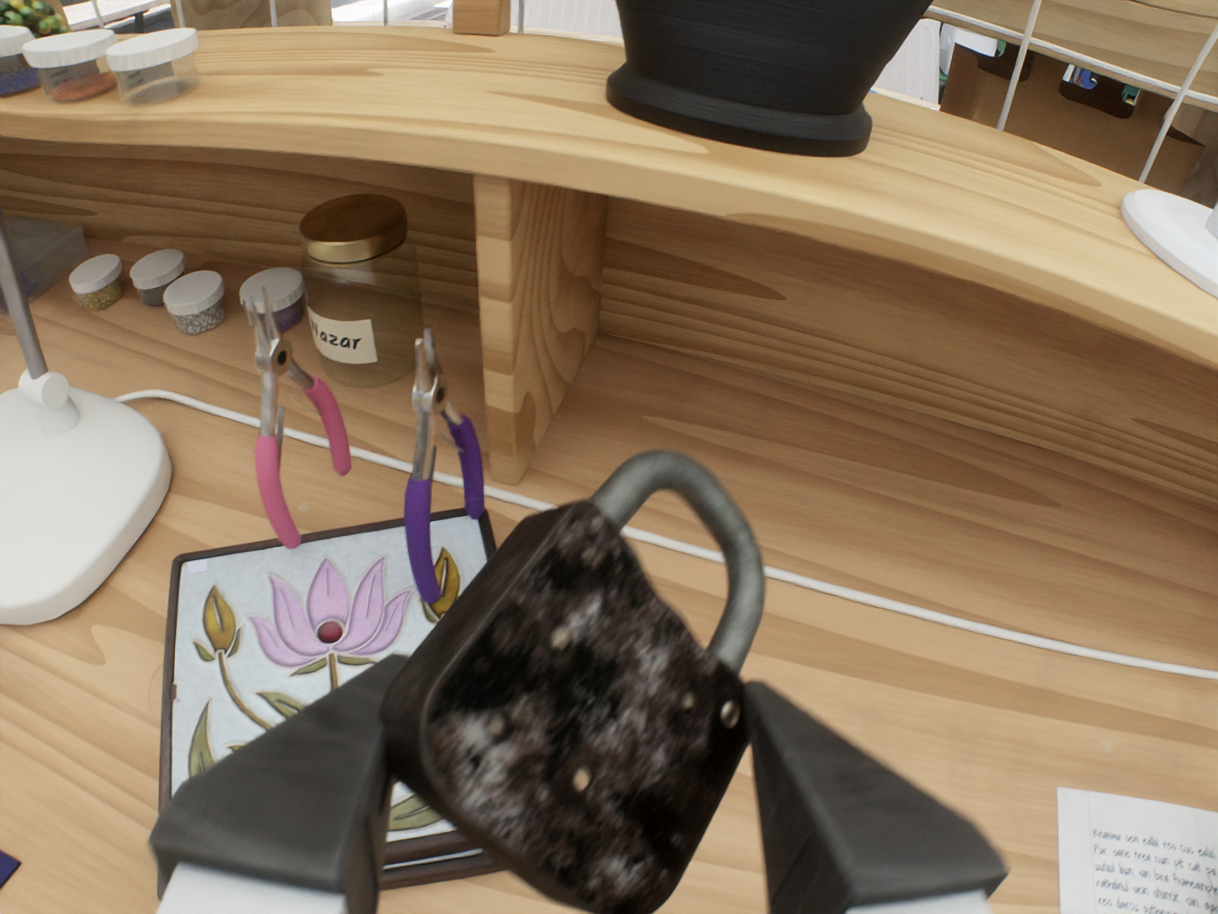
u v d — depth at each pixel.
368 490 0.392
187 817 0.077
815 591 0.366
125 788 0.258
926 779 0.295
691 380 0.477
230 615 0.301
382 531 0.343
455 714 0.102
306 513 0.377
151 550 0.349
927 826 0.096
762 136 0.259
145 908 0.225
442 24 1.158
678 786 0.126
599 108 0.284
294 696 0.278
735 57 0.253
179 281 0.477
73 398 0.387
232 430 0.416
